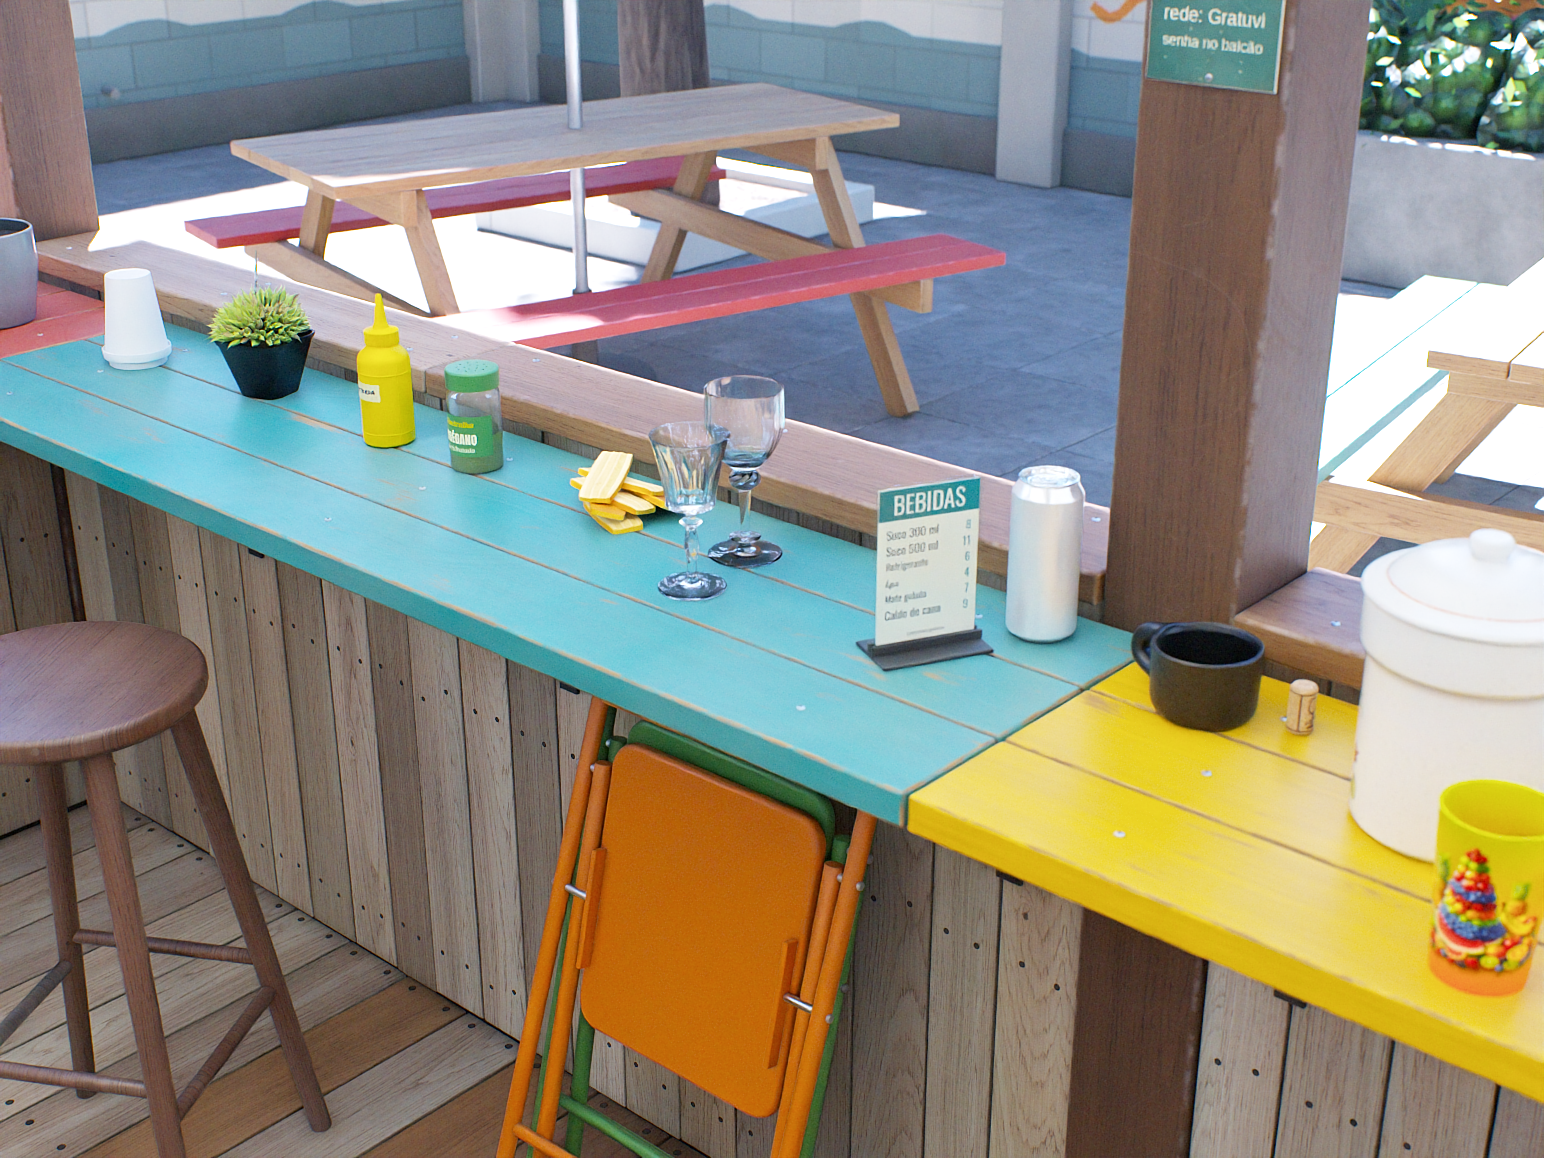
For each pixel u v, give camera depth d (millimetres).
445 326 2654
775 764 1666
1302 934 1385
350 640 2812
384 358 2306
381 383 2314
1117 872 1462
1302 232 1680
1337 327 6291
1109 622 1874
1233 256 1672
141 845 3347
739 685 1754
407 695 2754
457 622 1919
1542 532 3566
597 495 2099
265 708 3030
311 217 5427
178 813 3336
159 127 8956
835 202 5484
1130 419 1791
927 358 5982
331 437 2384
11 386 2578
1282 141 1614
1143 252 1730
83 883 3236
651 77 7268
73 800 3449
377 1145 2636
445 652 2657
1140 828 1521
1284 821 1530
